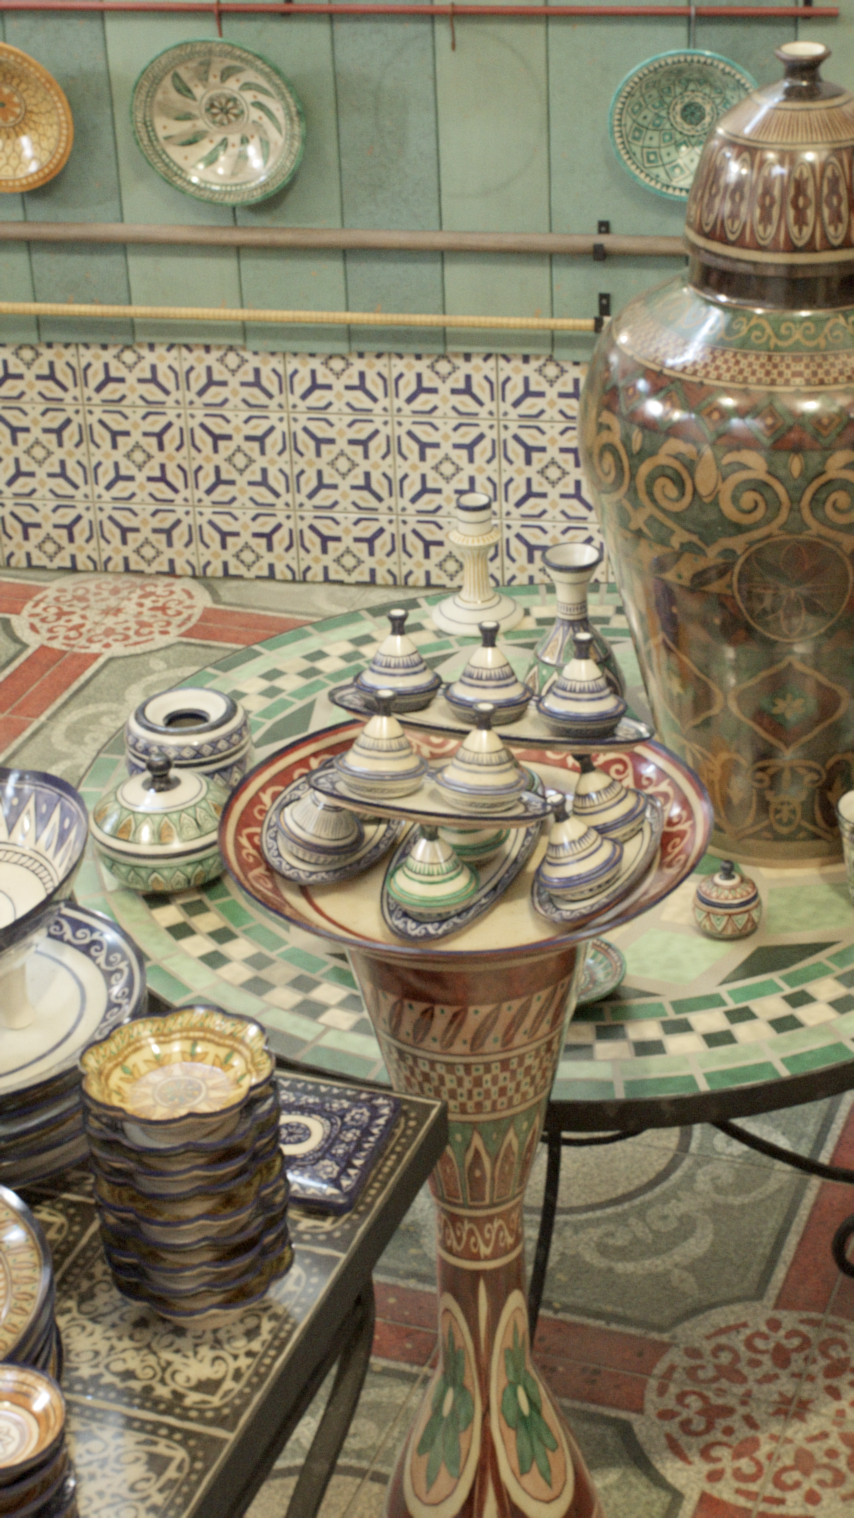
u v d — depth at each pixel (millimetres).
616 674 2292
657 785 1761
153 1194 1418
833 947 2043
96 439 3945
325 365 3821
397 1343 2529
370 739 1634
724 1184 2717
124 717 3643
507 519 3883
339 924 1666
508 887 1677
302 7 3533
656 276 3644
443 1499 1911
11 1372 1271
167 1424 1432
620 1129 1895
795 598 1971
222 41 3516
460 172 3627
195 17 3595
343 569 3969
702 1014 1972
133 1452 1415
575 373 3754
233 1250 1480
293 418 3868
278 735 2371
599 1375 2480
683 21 3475
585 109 3554
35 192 3757
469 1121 1751
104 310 3765
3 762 3545
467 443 3835
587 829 1647
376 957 1658
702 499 1939
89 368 3893
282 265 3739
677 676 2073
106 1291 1528
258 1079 1436
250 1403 1444
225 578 4014
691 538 1963
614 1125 1893
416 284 3715
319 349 3788
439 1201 1822
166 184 3715
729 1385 2462
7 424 3961
